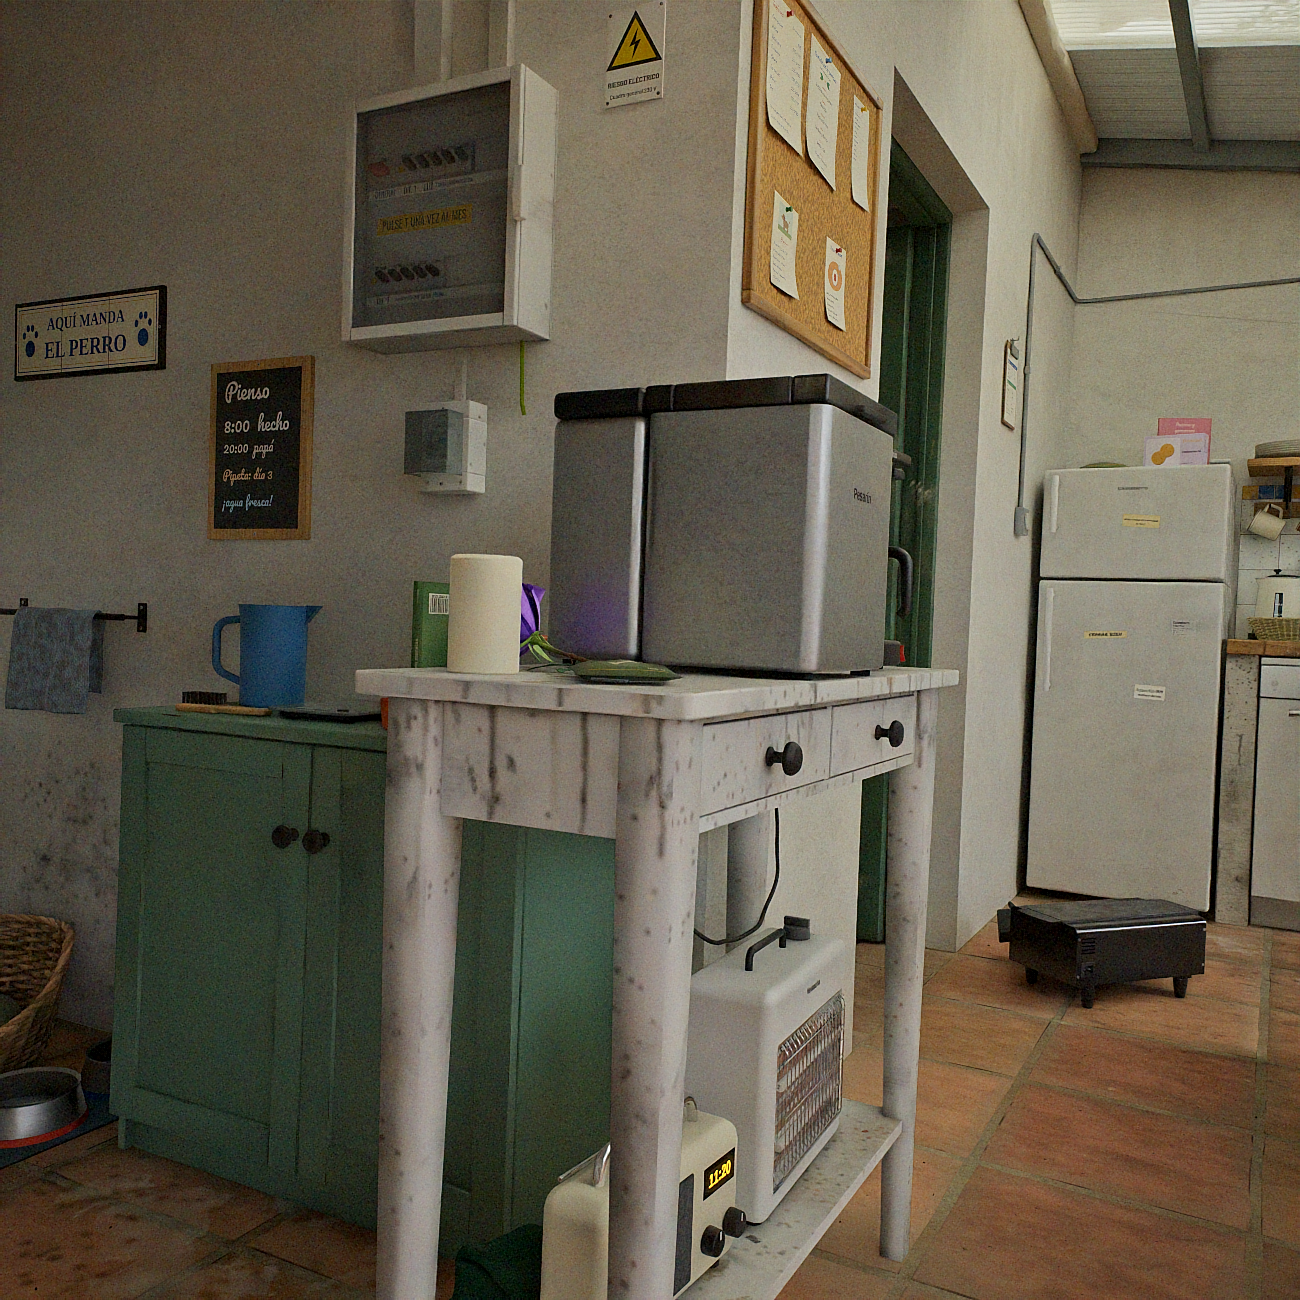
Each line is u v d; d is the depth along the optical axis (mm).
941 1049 2513
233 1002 1795
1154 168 4359
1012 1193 1890
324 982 1698
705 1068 1367
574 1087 1692
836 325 2166
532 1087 1594
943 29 2722
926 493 3261
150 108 2376
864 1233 1747
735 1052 1350
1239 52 3551
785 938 1532
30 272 2558
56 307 2499
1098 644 3845
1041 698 3930
